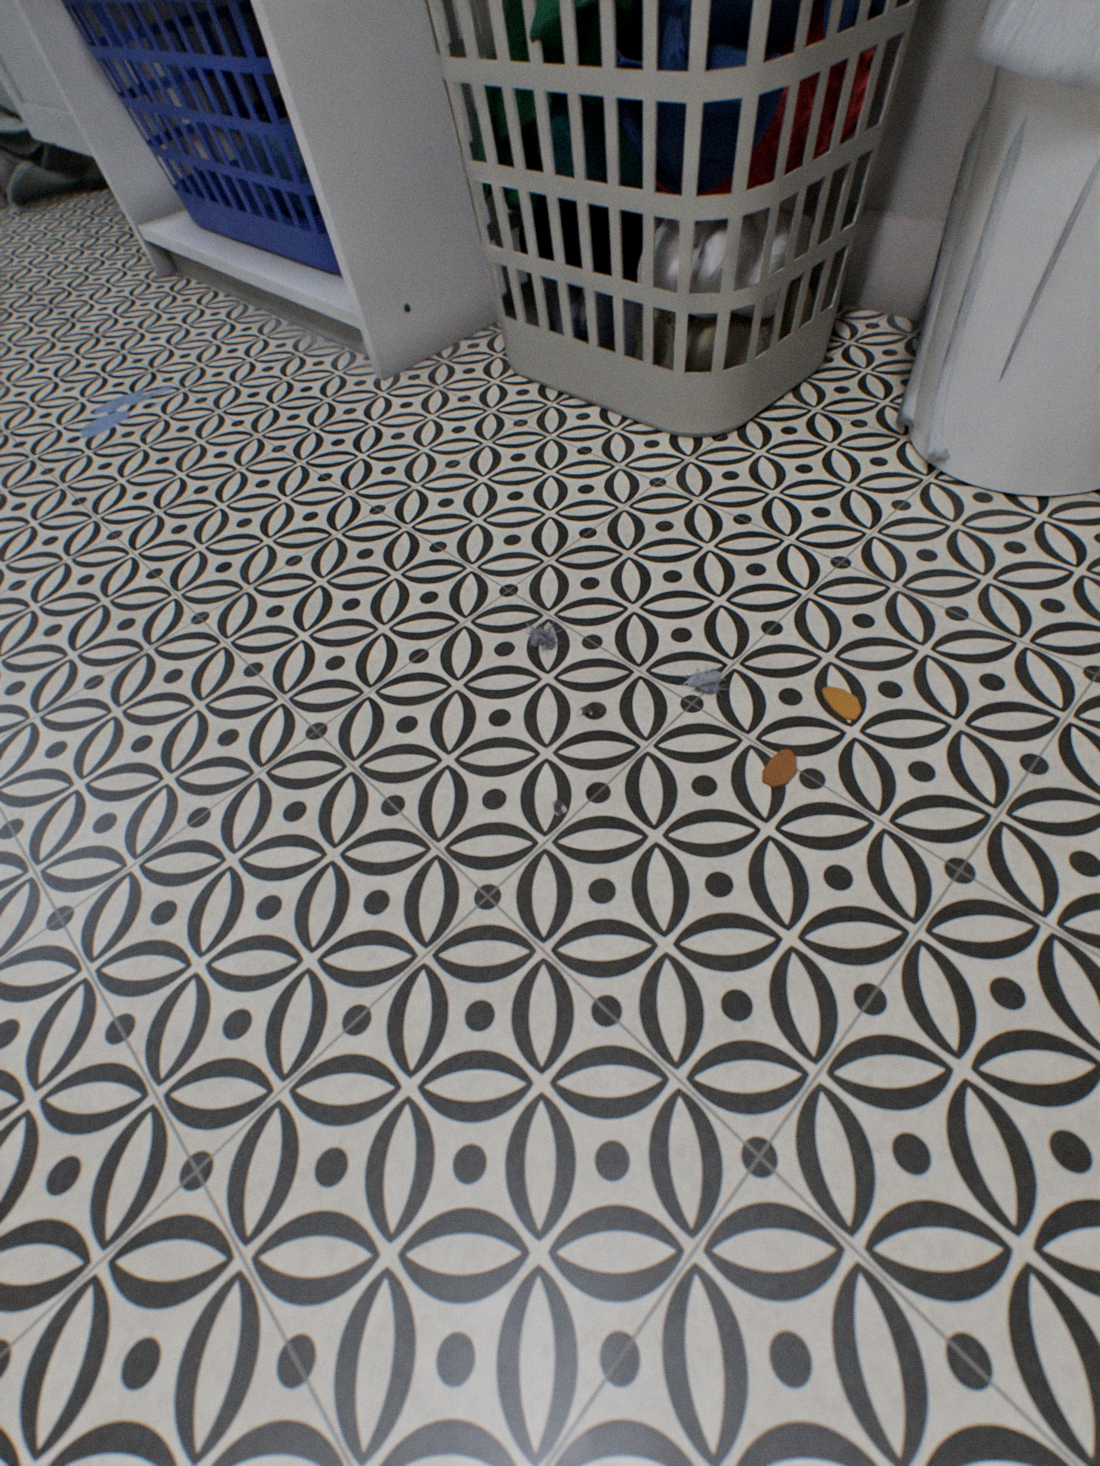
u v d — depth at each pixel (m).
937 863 0.381
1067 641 0.468
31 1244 0.316
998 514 0.555
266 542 0.637
